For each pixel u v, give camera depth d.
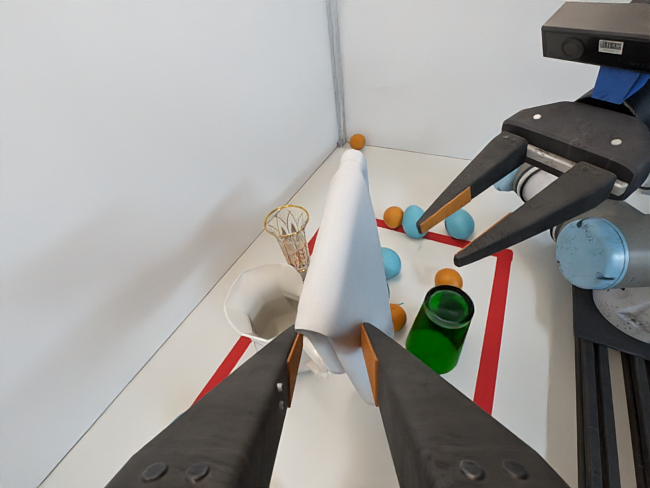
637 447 0.358
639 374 0.396
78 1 0.313
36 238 0.338
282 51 0.618
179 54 0.427
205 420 0.075
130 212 0.427
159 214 0.470
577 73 0.600
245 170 0.619
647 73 0.196
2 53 0.275
